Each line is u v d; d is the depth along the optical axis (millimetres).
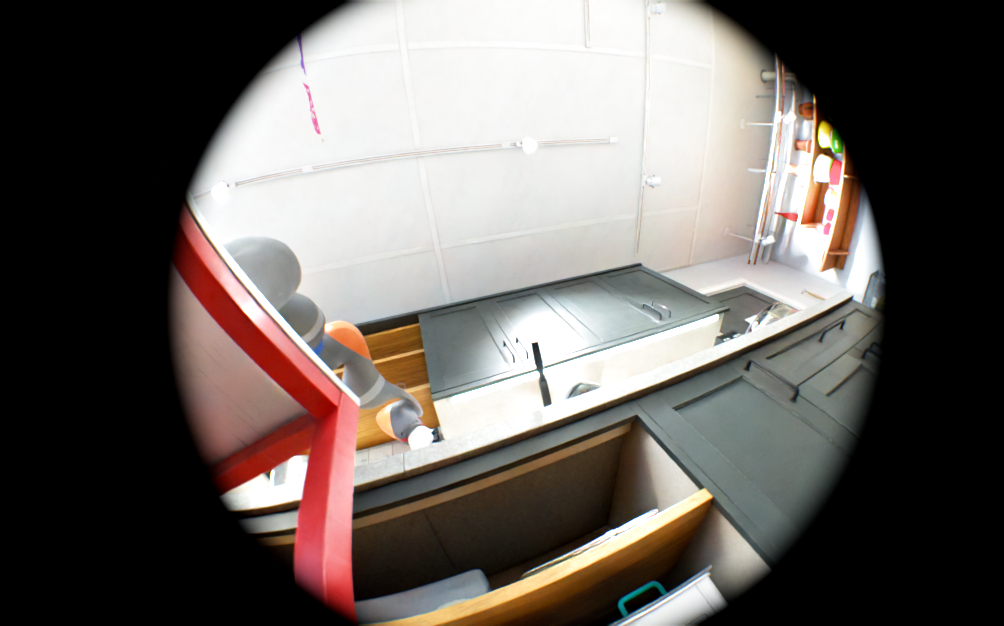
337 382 417
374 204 1896
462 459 625
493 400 1389
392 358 1587
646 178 2468
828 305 1019
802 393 697
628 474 822
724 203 2963
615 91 2116
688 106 2366
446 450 624
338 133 1655
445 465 615
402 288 2191
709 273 2958
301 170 1650
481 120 1907
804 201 2475
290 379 350
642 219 2684
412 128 1785
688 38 2102
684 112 2377
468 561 825
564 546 985
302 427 386
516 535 845
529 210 2283
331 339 941
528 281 2538
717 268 3058
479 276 2364
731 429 643
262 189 1620
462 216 2129
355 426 401
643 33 1985
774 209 3013
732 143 2685
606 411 716
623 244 2725
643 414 699
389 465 595
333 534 255
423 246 2116
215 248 292
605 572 487
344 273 2003
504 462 615
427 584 814
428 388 1379
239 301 301
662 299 1857
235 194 1568
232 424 378
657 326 1586
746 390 740
